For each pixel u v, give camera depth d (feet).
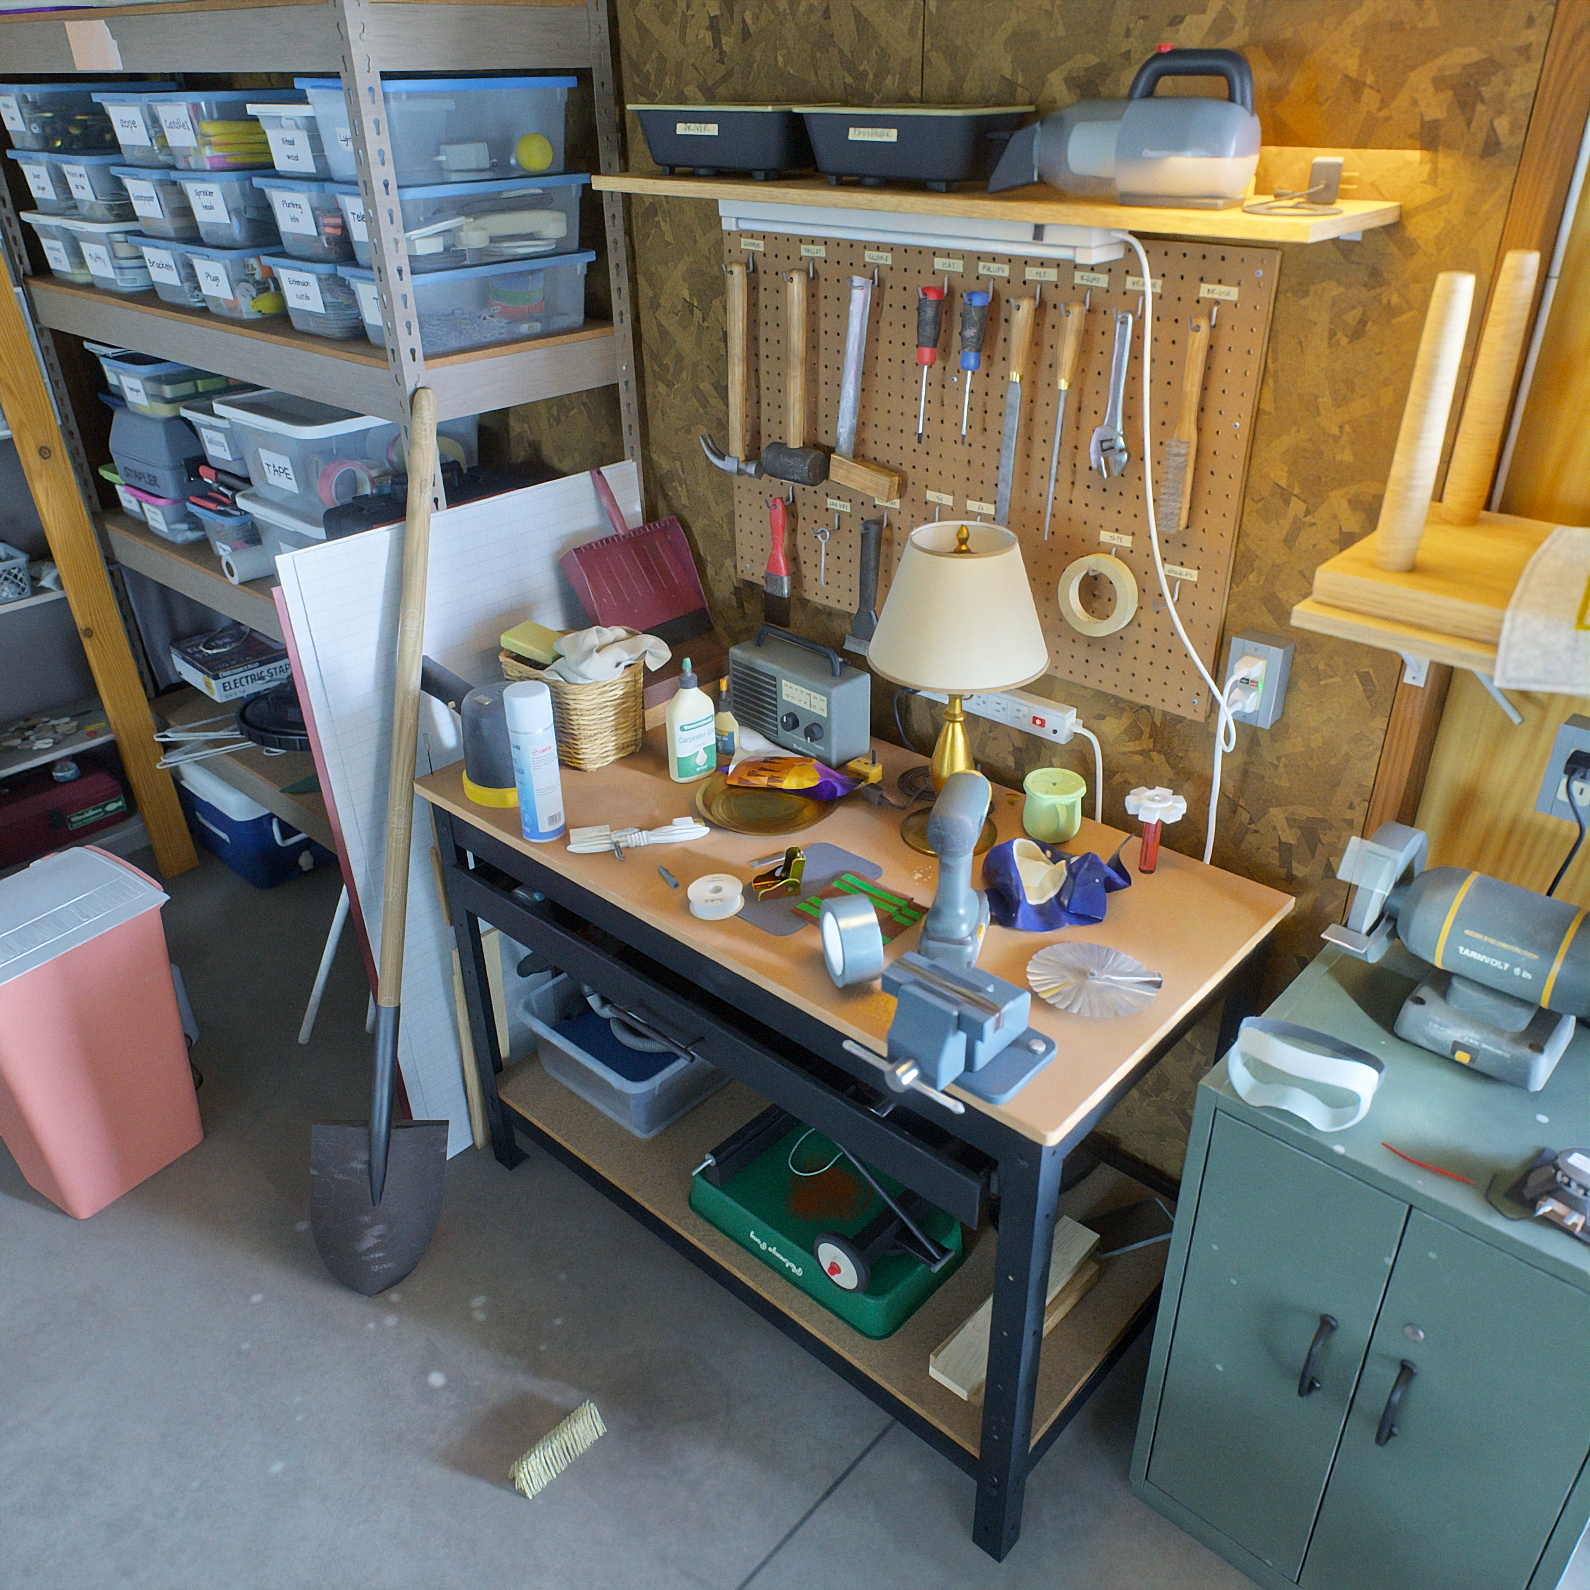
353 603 6.712
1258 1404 5.457
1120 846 5.787
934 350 6.032
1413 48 4.504
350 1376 6.939
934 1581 5.970
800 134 5.827
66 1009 7.308
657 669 7.529
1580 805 4.939
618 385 7.920
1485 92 4.413
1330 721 5.645
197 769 10.910
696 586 7.998
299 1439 6.626
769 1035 6.029
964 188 5.446
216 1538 6.188
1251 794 6.044
